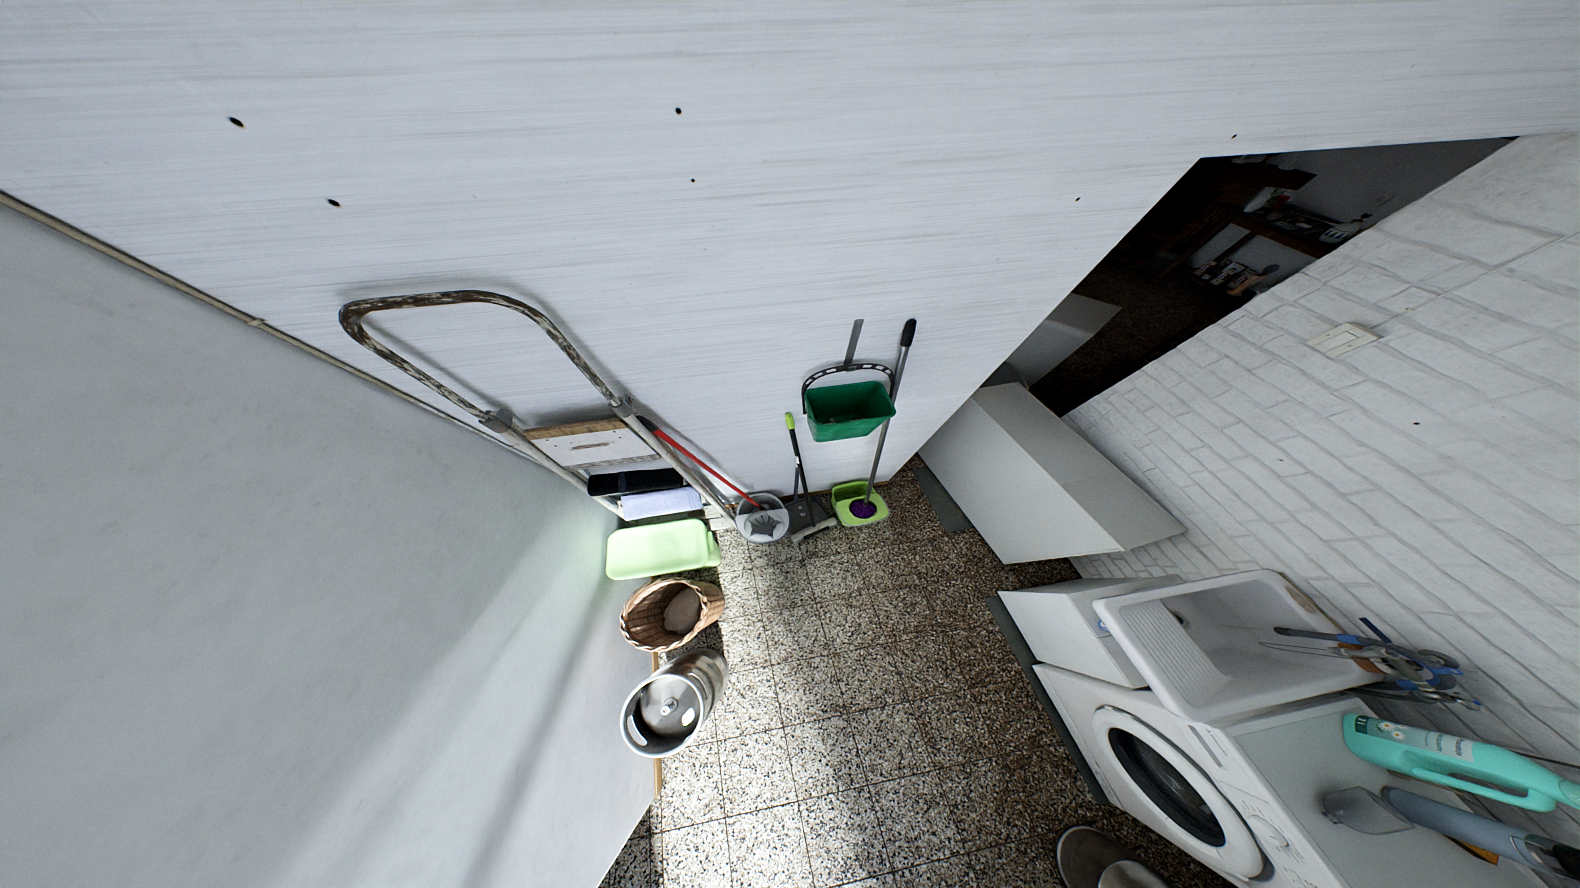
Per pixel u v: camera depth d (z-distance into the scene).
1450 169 2.444
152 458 0.434
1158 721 1.129
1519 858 0.707
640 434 0.943
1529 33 0.465
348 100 0.352
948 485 2.247
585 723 1.106
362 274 0.515
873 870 1.331
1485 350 0.769
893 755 1.527
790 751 1.537
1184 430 1.335
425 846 0.613
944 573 1.987
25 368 0.370
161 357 0.460
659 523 1.540
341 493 0.619
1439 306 0.806
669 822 1.411
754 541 1.822
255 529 0.506
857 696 1.652
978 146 0.486
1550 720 0.796
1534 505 0.758
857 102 0.419
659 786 1.449
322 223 0.446
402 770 0.608
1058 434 1.687
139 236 0.429
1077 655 1.460
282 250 0.468
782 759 1.522
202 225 0.428
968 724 1.587
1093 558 1.863
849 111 0.426
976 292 0.756
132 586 0.400
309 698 0.518
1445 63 0.483
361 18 0.308
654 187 0.468
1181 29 0.405
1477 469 0.808
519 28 0.327
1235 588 1.237
